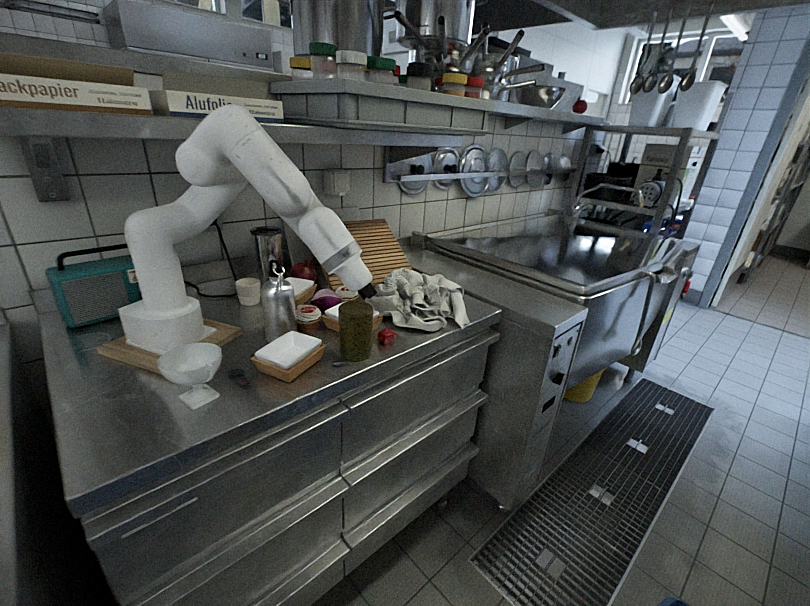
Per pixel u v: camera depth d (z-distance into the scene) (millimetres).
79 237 985
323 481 923
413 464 1166
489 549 1420
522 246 1588
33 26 3743
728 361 2775
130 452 592
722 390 2438
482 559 1425
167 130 749
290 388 757
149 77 970
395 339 957
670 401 2314
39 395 1042
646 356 2225
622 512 1611
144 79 964
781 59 2904
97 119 675
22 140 844
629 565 1419
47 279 883
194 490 635
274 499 814
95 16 4000
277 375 770
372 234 1367
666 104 2327
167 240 764
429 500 1328
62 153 910
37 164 841
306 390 755
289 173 647
